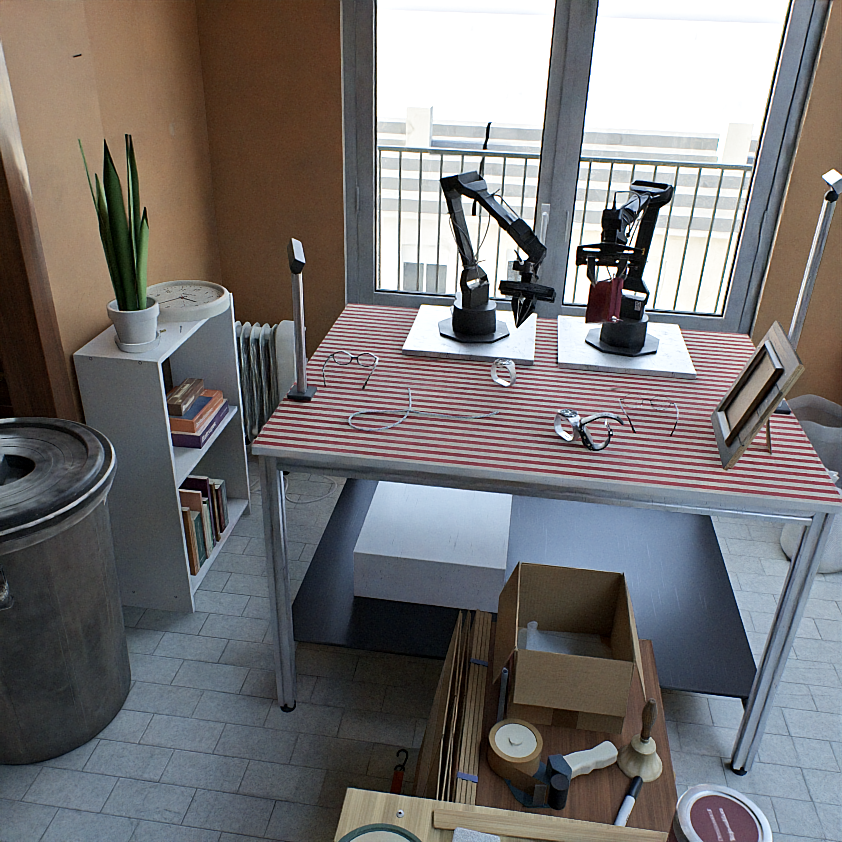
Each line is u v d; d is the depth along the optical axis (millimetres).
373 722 2129
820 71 2529
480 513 2331
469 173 2175
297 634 2086
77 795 1911
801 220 2745
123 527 2354
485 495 2416
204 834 1833
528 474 1682
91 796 1910
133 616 2461
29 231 1879
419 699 2204
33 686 1841
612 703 1447
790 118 2634
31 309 1928
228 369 2679
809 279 1823
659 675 1997
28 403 2059
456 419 1888
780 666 1835
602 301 1768
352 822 1055
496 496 2413
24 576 1700
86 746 2035
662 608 2219
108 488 1846
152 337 2133
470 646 1735
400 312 2516
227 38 2722
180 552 2370
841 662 2377
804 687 2285
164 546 2367
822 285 2838
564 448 1781
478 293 2278
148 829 1840
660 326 2424
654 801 1391
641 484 1657
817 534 1670
